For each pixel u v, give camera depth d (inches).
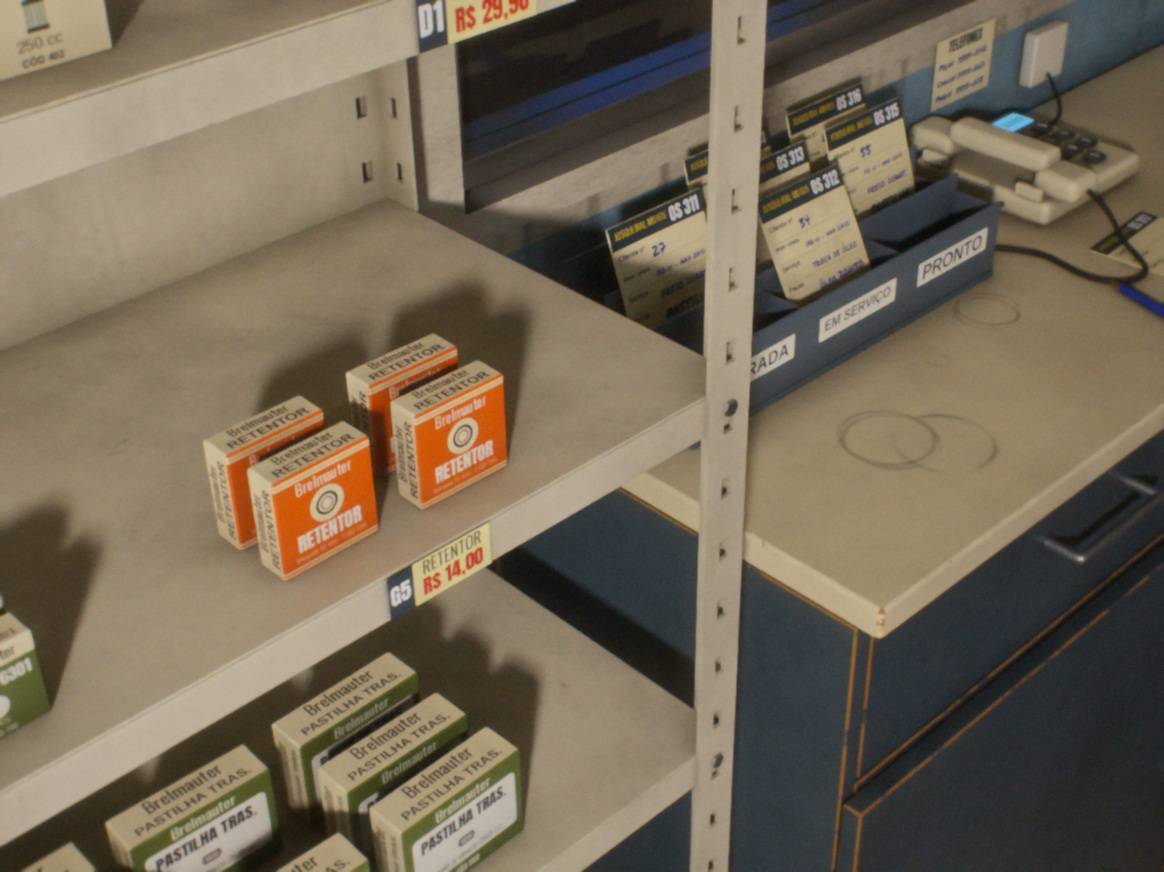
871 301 55.28
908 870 53.75
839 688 47.61
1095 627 56.78
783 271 54.10
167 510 36.04
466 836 42.01
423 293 43.82
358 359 41.11
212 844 41.52
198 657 32.07
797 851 52.48
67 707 30.98
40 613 33.24
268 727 47.24
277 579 34.01
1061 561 54.32
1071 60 74.37
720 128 35.63
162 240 43.82
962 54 67.87
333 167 46.85
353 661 49.49
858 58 63.08
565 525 54.81
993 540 48.06
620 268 51.75
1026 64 71.13
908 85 66.15
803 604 47.29
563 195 54.68
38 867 39.27
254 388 40.07
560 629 50.53
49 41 25.57
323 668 49.26
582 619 56.38
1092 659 57.83
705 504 41.15
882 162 59.22
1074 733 59.58
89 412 39.32
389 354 36.58
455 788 41.15
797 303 54.41
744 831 54.26
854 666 46.84
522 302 43.33
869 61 63.65
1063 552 52.29
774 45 61.14
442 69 48.88
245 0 28.17
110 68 25.72
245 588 33.78
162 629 32.77
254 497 33.32
